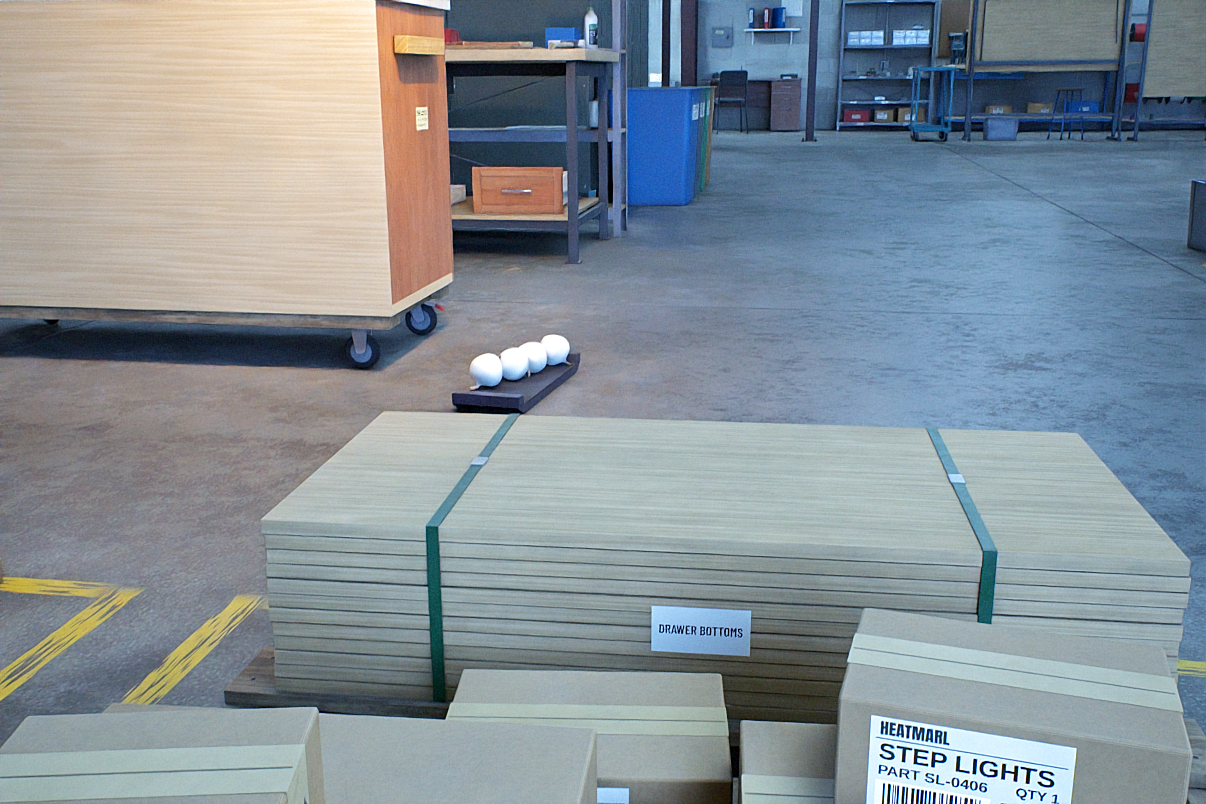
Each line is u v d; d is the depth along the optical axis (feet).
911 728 2.621
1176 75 44.473
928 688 2.692
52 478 7.726
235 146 10.067
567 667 4.026
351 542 4.006
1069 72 54.913
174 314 10.588
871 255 17.132
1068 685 2.701
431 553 3.972
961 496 4.195
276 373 10.446
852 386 9.898
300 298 10.331
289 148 9.992
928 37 54.316
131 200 10.353
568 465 4.567
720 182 29.192
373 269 10.149
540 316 12.887
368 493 4.271
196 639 5.486
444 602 4.023
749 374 10.318
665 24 47.113
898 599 3.809
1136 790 2.496
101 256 10.540
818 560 3.804
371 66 9.694
